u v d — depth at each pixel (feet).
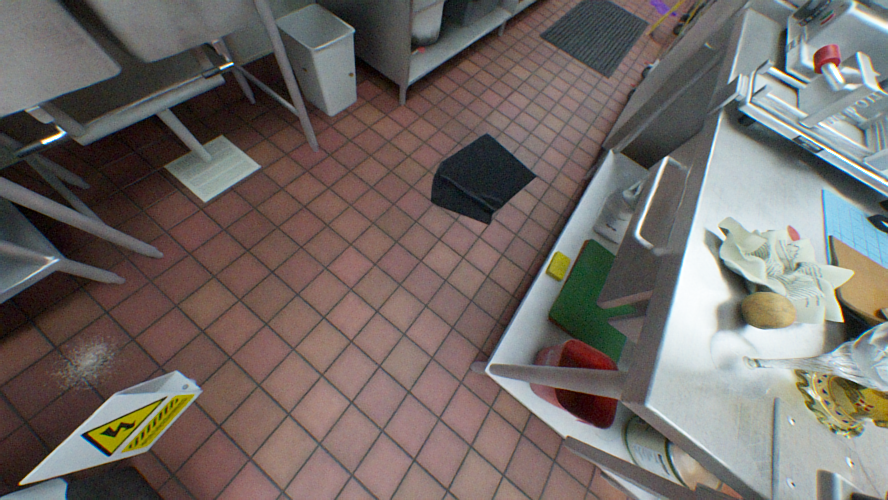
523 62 7.036
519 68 6.885
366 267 3.963
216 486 2.725
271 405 3.080
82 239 3.447
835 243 1.483
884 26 2.004
